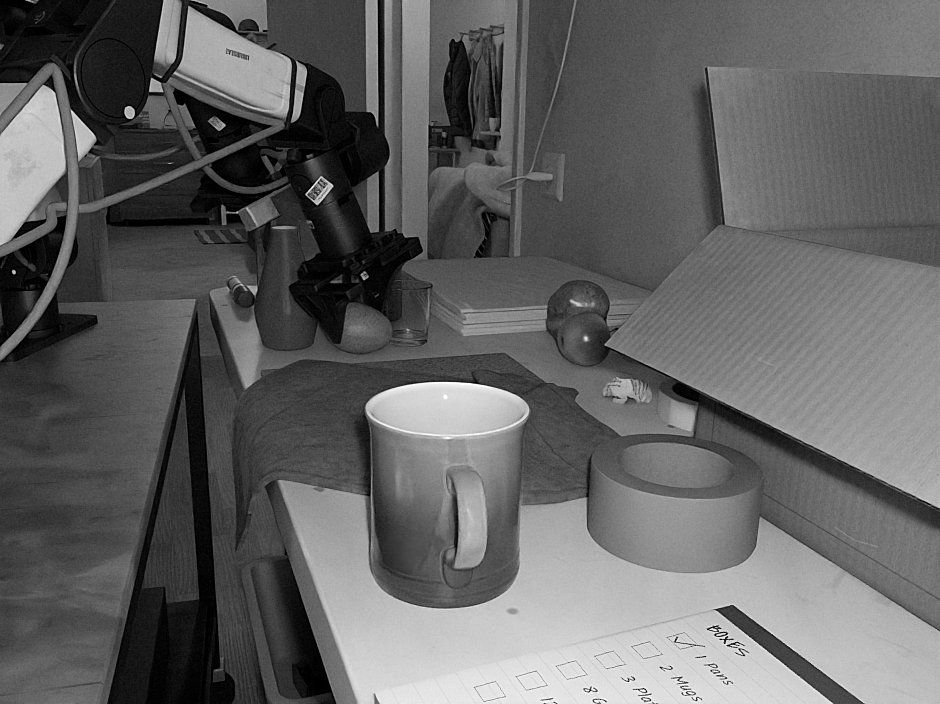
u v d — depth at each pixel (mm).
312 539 556
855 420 417
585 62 1429
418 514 466
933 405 394
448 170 2967
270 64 762
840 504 528
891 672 434
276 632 1318
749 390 478
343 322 927
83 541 569
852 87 673
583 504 615
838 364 449
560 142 1536
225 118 939
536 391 806
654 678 413
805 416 439
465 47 7528
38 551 555
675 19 1182
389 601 487
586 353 931
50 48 595
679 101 1187
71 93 587
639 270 1317
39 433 755
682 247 1206
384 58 2548
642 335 584
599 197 1417
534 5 1594
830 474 534
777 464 579
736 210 627
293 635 1329
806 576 524
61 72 572
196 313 1291
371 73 2550
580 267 1381
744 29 1049
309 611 536
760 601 496
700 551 520
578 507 610
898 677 430
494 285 1218
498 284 1226
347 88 2679
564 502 618
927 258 702
